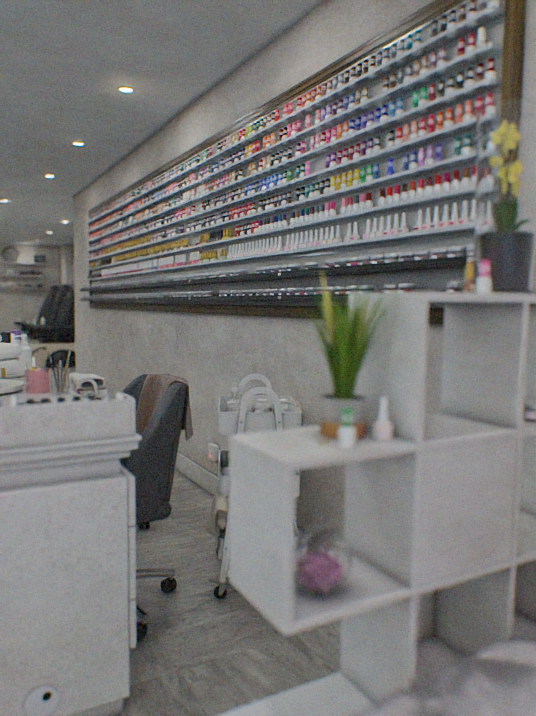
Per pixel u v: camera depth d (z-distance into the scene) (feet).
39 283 40.769
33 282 41.057
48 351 32.235
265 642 6.355
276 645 6.301
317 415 8.069
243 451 3.609
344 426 3.463
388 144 6.419
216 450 10.981
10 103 11.726
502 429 4.038
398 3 6.426
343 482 7.589
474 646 4.435
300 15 8.027
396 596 3.611
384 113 6.492
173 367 13.032
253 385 9.703
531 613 5.059
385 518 3.875
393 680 3.855
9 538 4.592
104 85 10.696
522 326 3.983
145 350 14.782
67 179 18.903
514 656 3.621
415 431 3.603
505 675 3.403
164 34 8.641
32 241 38.356
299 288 7.814
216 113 10.641
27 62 9.709
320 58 7.745
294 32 8.279
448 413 4.591
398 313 3.704
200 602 7.191
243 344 9.978
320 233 7.662
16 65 9.838
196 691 5.538
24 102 11.657
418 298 3.545
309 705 4.026
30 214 26.548
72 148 15.094
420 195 6.037
